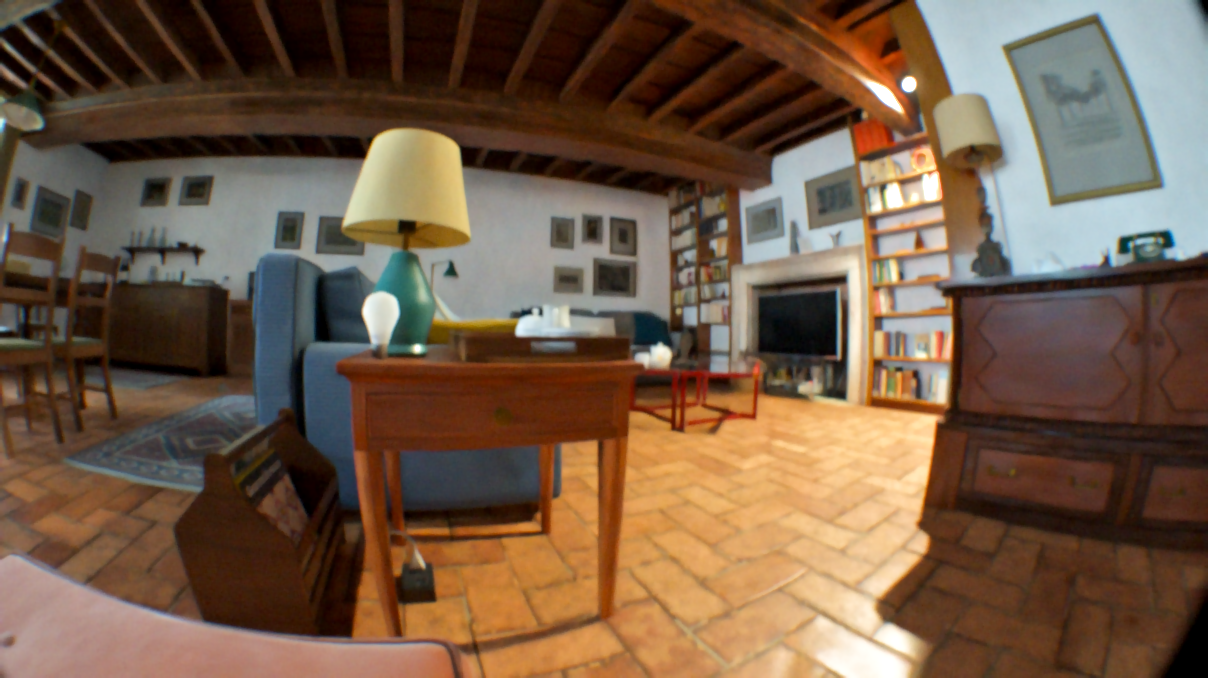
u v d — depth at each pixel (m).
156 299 2.590
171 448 1.117
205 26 1.419
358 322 1.144
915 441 1.621
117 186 2.595
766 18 1.465
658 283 5.290
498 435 0.613
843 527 0.950
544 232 4.720
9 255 1.038
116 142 2.232
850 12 1.541
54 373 1.441
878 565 0.710
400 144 0.618
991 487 0.726
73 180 1.900
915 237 2.328
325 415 0.928
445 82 2.558
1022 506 0.607
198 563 0.388
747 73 2.514
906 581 0.607
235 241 3.344
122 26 0.972
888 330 2.635
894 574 0.651
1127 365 0.360
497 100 2.741
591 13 1.994
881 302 2.563
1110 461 0.356
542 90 2.809
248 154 3.367
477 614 0.670
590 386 0.675
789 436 2.039
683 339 4.421
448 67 2.475
